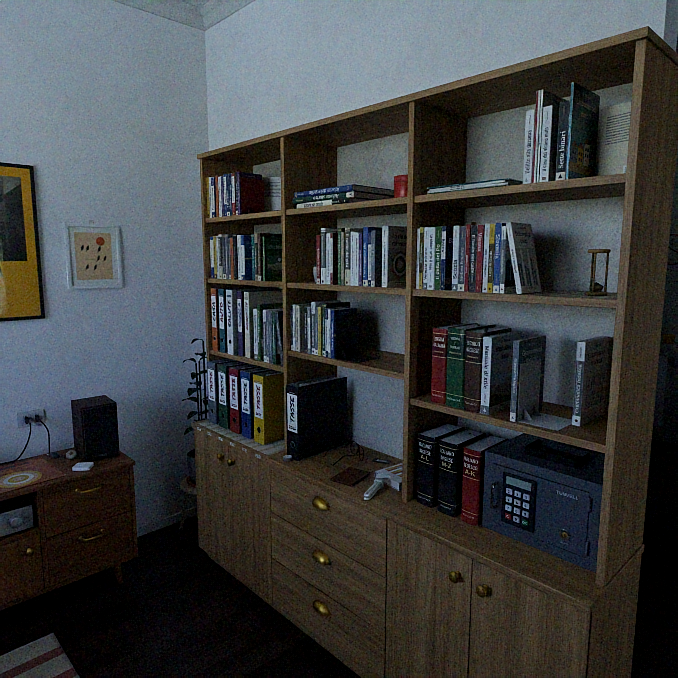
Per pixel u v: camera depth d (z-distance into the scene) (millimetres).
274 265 2378
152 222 2947
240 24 2792
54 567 2346
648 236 1325
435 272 1680
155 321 3018
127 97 2785
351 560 1938
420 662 1737
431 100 1639
